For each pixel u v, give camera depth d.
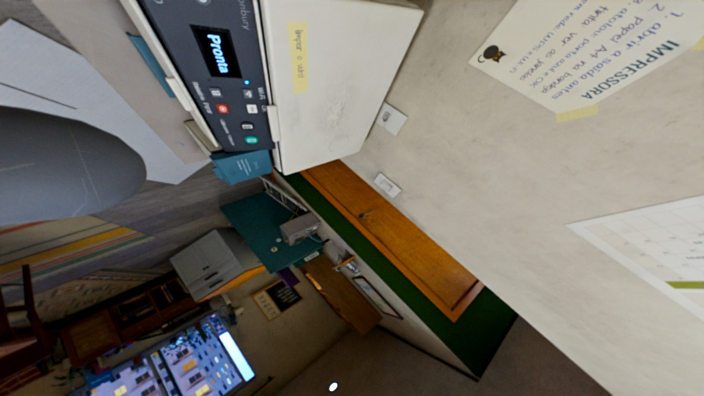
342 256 1.892
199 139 0.401
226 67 0.252
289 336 2.943
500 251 0.554
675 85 0.235
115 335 2.284
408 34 0.325
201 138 0.400
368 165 0.761
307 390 2.195
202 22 0.207
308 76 0.294
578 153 0.328
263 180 1.904
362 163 0.781
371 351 2.192
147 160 1.185
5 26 0.582
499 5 0.297
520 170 0.403
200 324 2.815
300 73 0.283
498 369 1.187
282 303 3.160
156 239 1.961
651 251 0.333
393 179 0.703
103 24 0.258
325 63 0.290
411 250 1.648
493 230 0.530
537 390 0.977
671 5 0.211
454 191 0.547
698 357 0.372
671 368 0.415
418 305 1.401
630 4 0.226
